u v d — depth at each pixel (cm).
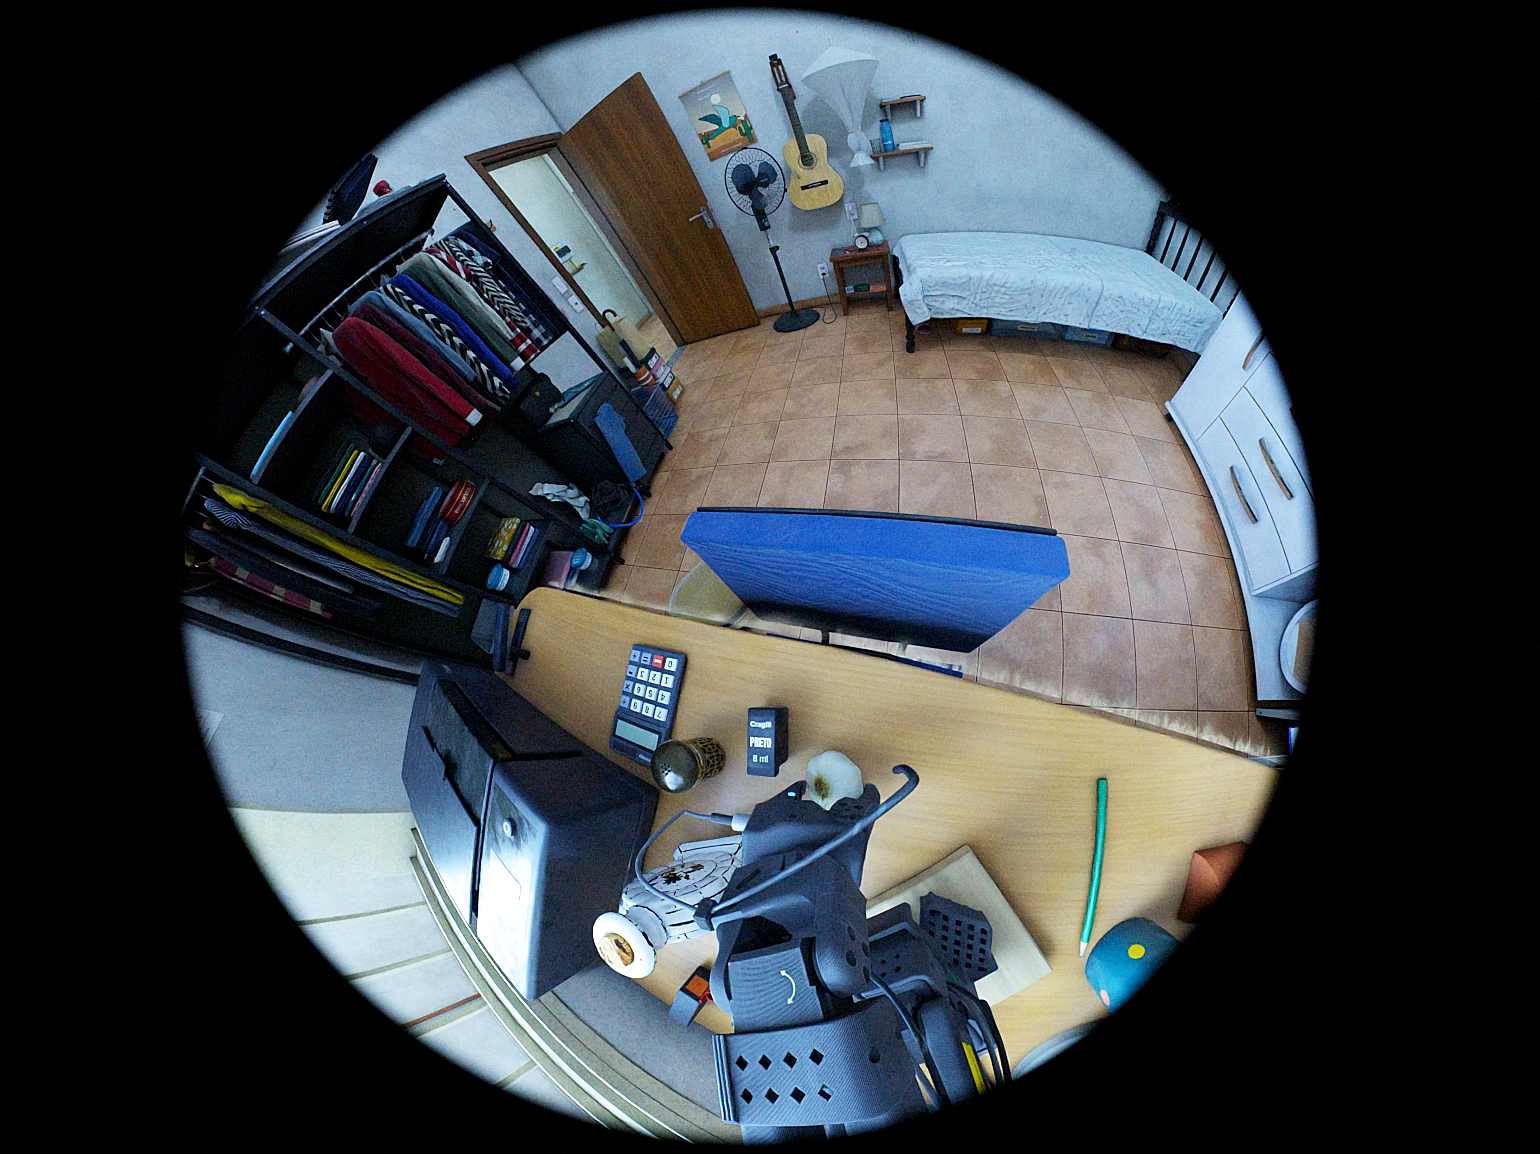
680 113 73.1
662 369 191.3
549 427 127.2
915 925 10.1
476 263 61.4
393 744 38.9
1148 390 76.6
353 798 20.6
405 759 26.4
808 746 23.4
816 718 24.1
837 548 25.0
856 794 17.6
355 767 26.0
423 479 95.8
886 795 19.5
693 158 103.5
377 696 50.3
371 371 50.6
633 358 165.7
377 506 78.6
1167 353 69.0
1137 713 52.3
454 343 67.5
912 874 16.0
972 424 114.4
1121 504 74.7
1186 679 45.4
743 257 175.7
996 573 20.0
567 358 153.0
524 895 12.8
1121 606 65.9
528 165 132.4
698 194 120.9
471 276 62.0
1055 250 75.9
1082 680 65.8
